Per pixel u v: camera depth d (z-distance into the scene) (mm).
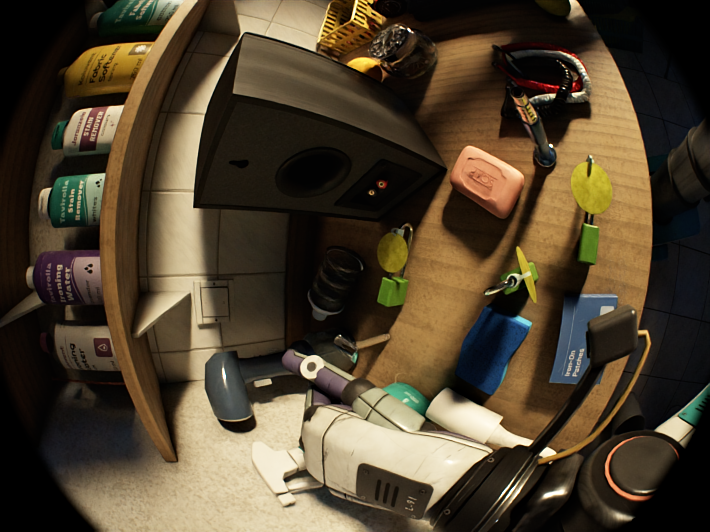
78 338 152
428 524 157
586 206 165
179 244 380
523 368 248
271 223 503
